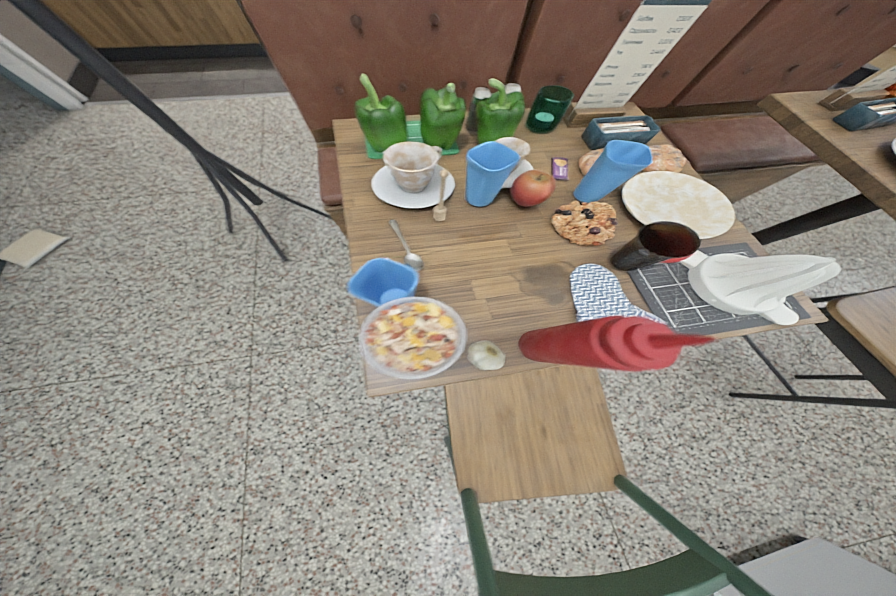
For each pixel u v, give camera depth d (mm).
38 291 1070
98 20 1550
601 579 336
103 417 892
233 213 1273
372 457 874
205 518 792
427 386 299
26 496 798
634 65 410
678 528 380
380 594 738
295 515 803
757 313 351
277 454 867
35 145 1411
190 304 1072
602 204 386
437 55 647
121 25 1586
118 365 964
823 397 764
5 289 1068
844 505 869
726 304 339
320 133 872
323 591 736
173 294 1087
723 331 339
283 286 1121
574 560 784
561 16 608
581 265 373
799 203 1450
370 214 399
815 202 1458
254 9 517
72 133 1460
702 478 885
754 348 883
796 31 724
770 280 306
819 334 1124
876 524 850
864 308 679
